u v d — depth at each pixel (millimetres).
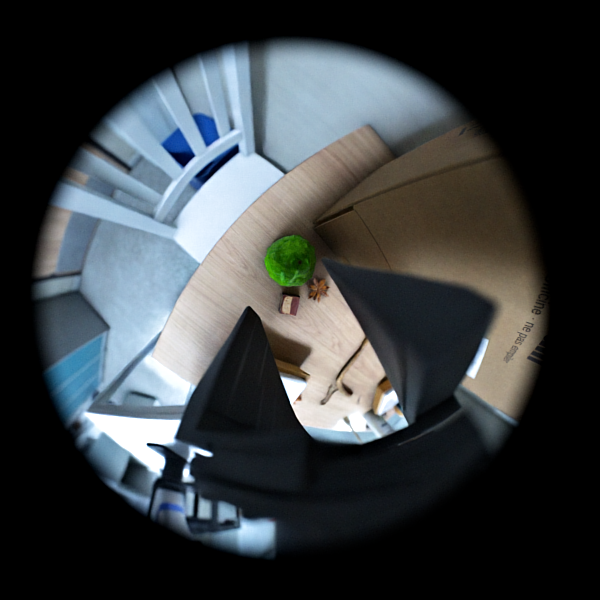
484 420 337
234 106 158
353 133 156
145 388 873
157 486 99
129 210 161
